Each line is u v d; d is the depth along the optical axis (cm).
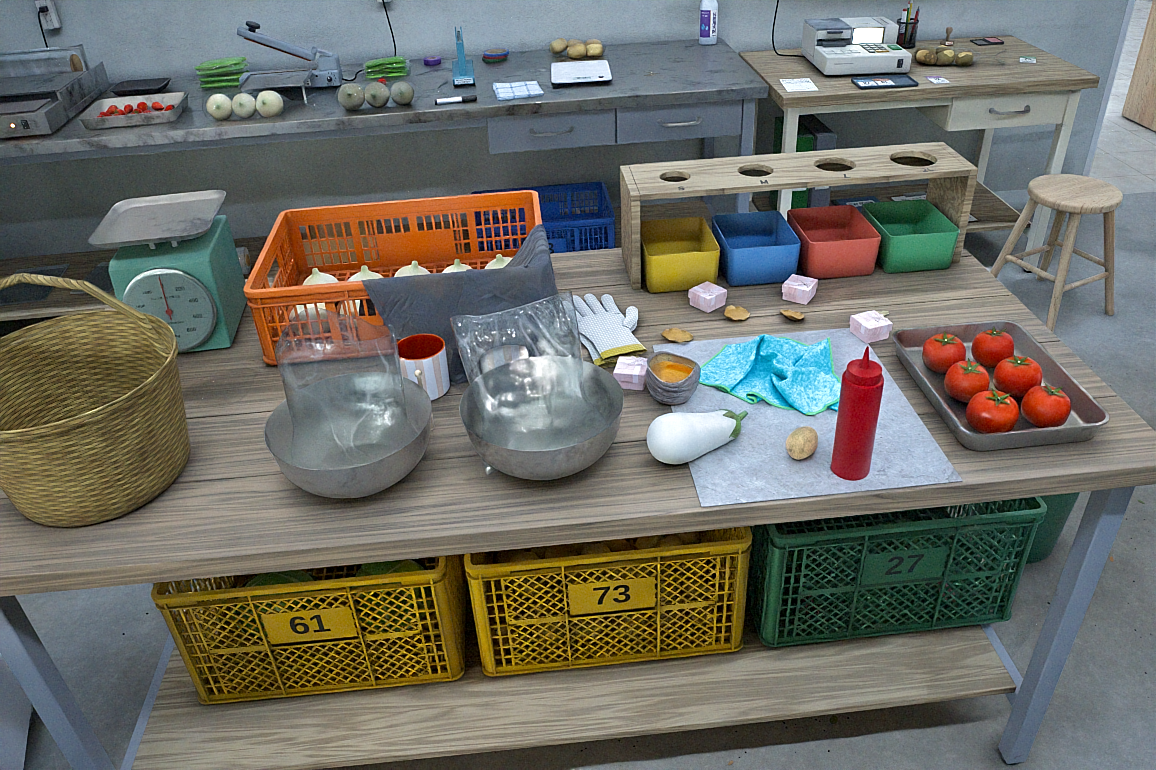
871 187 382.5
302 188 360.7
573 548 193.0
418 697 173.2
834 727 184.3
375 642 183.3
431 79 310.2
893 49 310.4
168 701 174.9
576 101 282.3
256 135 279.1
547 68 314.8
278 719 170.4
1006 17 347.4
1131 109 482.5
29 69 307.7
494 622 188.1
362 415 141.1
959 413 139.3
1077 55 358.1
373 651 169.3
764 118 361.7
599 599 166.7
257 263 161.2
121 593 225.6
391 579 158.5
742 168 178.0
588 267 187.9
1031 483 126.7
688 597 186.0
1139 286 331.6
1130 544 222.8
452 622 169.2
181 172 352.6
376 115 279.1
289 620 162.8
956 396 140.2
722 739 183.4
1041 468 127.8
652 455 134.7
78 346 140.2
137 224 161.3
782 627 176.0
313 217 182.4
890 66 307.7
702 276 175.2
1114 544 223.1
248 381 157.3
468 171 363.1
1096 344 300.0
